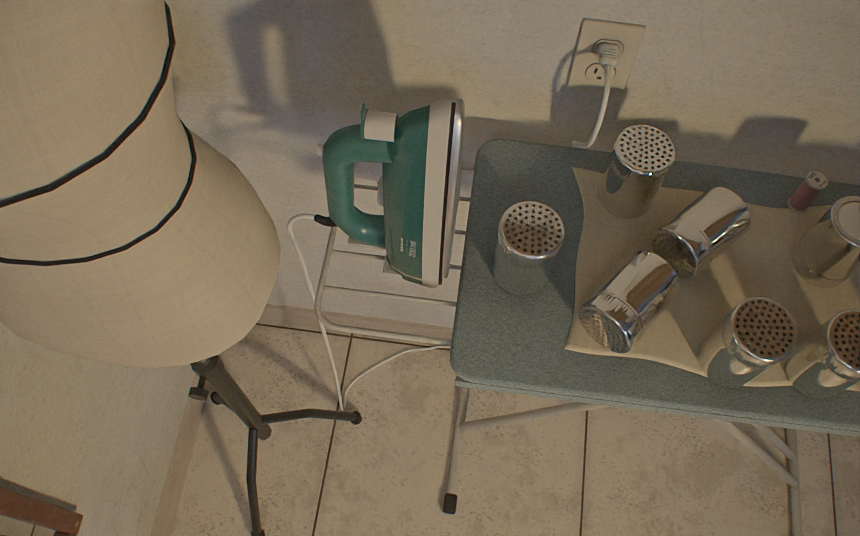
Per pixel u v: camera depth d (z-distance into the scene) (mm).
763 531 1543
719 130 918
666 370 796
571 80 868
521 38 825
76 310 635
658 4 752
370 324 1668
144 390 1337
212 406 1650
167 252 613
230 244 668
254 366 1693
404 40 853
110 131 436
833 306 831
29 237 534
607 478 1591
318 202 1222
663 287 769
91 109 412
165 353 720
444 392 1672
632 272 774
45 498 1033
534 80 885
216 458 1599
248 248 692
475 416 1649
